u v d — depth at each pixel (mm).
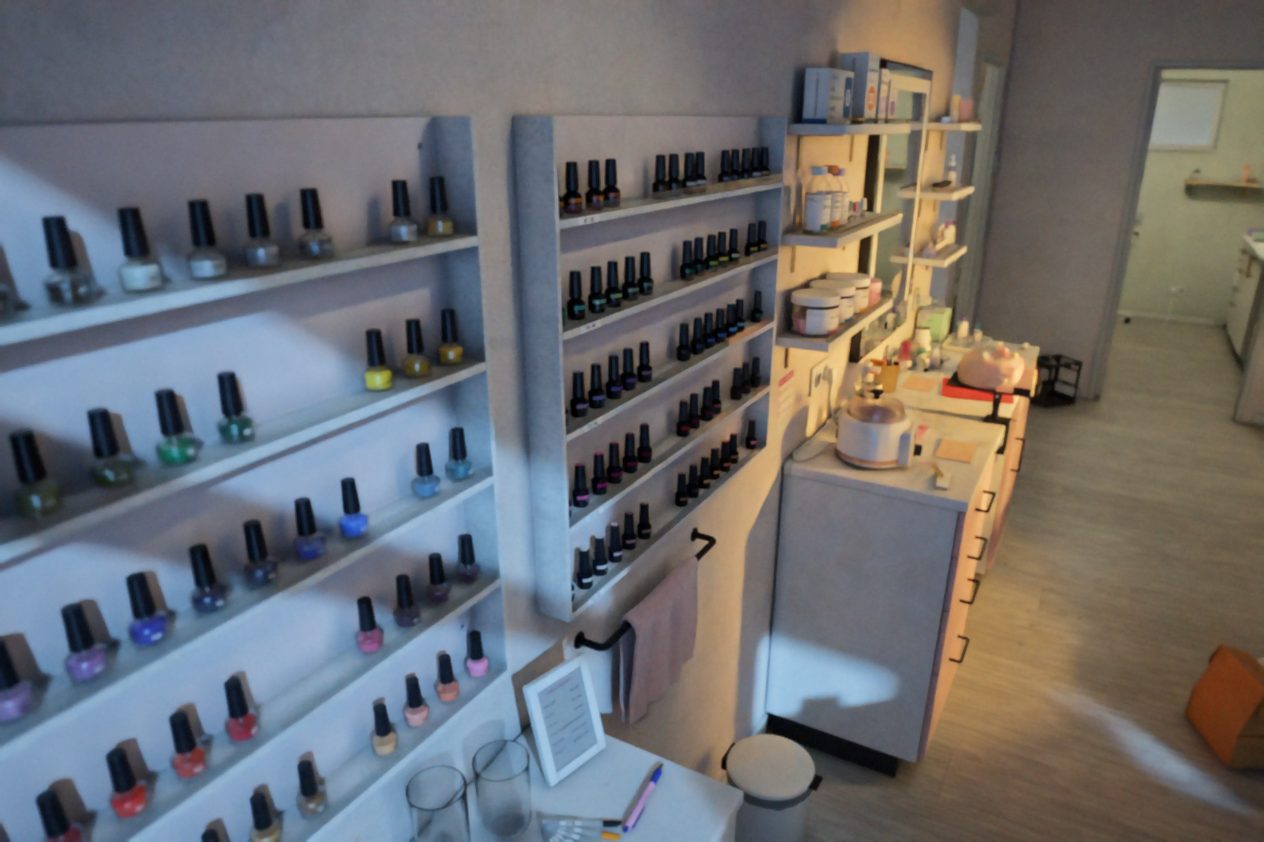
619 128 1213
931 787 2294
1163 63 4685
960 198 4387
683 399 1575
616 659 1541
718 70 1464
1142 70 4754
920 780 2319
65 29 571
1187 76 6959
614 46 1171
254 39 699
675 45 1318
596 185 1127
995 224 5439
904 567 2106
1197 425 5009
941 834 2138
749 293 1765
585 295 1217
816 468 2155
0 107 546
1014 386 2366
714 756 2155
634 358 1380
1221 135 6968
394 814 1057
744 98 1579
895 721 2264
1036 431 4914
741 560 2050
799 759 2002
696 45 1378
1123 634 2967
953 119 2945
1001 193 5361
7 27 539
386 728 953
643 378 1355
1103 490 4130
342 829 977
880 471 2136
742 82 1558
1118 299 5294
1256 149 6870
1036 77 5047
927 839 2124
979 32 4068
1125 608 3127
